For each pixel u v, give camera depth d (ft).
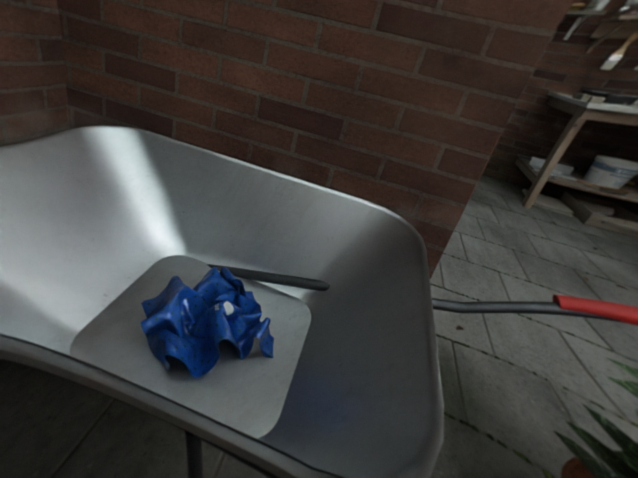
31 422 2.731
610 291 6.032
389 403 1.507
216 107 2.929
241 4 2.571
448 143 2.530
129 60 2.991
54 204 2.425
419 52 2.367
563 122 9.313
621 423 3.917
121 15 2.860
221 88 2.854
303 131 2.795
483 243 6.561
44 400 2.834
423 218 2.788
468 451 3.150
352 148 2.736
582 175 9.443
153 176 3.055
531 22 2.147
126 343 2.146
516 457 3.252
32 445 2.639
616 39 8.546
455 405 3.471
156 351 2.084
